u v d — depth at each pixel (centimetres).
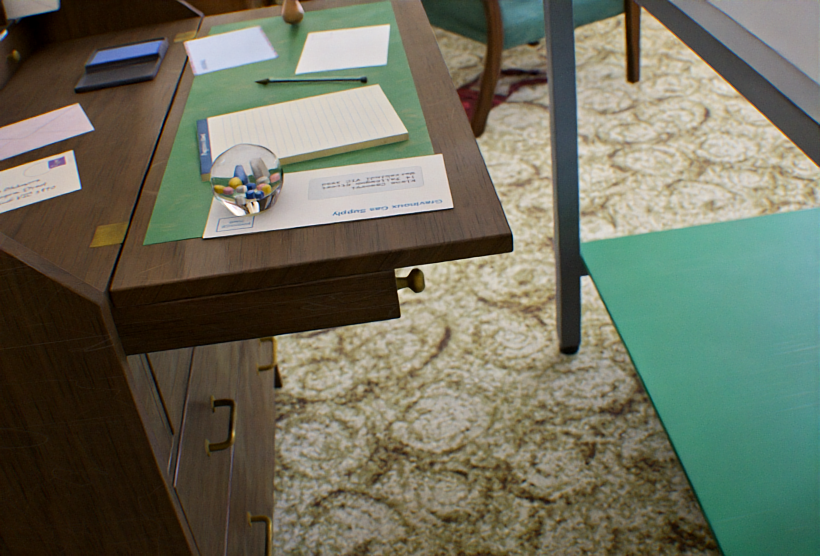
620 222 222.9
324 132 95.7
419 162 88.9
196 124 104.0
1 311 72.8
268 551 116.8
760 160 242.7
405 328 195.7
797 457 119.8
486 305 199.6
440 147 91.6
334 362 188.3
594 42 333.6
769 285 154.5
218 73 118.3
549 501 149.7
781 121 68.8
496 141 269.1
